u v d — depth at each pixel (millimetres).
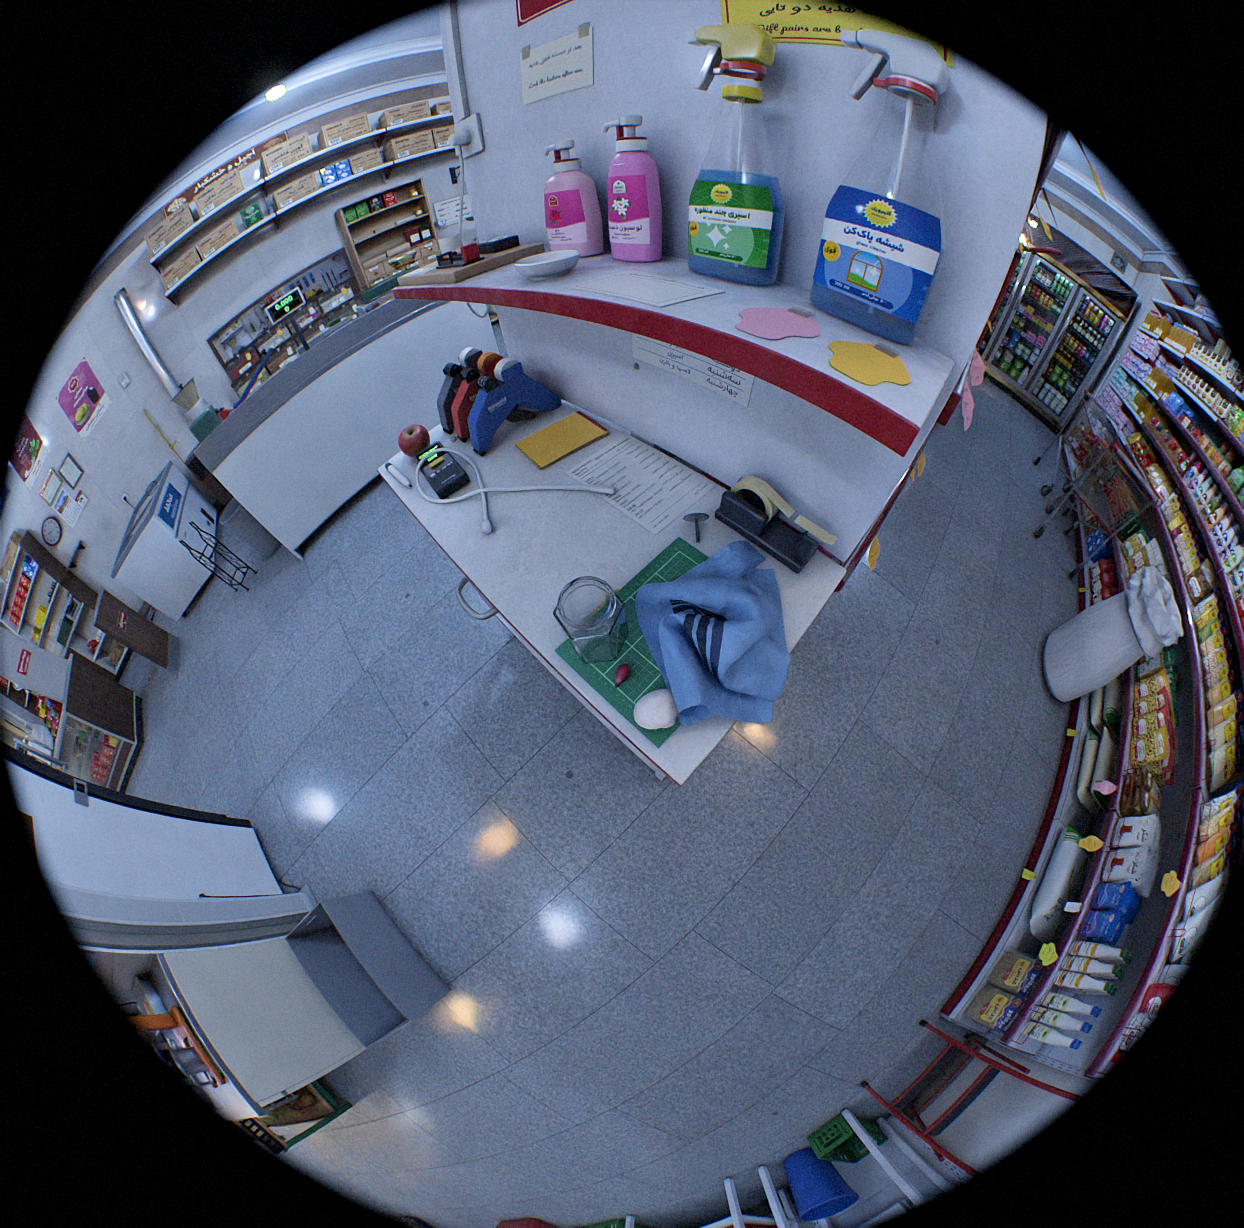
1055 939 528
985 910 838
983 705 1247
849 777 1180
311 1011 458
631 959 935
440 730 1300
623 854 1107
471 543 551
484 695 1362
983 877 912
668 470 604
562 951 947
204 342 1091
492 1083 625
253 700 1335
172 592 1405
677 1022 808
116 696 952
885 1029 672
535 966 915
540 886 1055
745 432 475
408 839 1107
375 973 652
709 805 1172
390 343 1384
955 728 1218
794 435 421
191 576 1532
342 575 1654
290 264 1281
